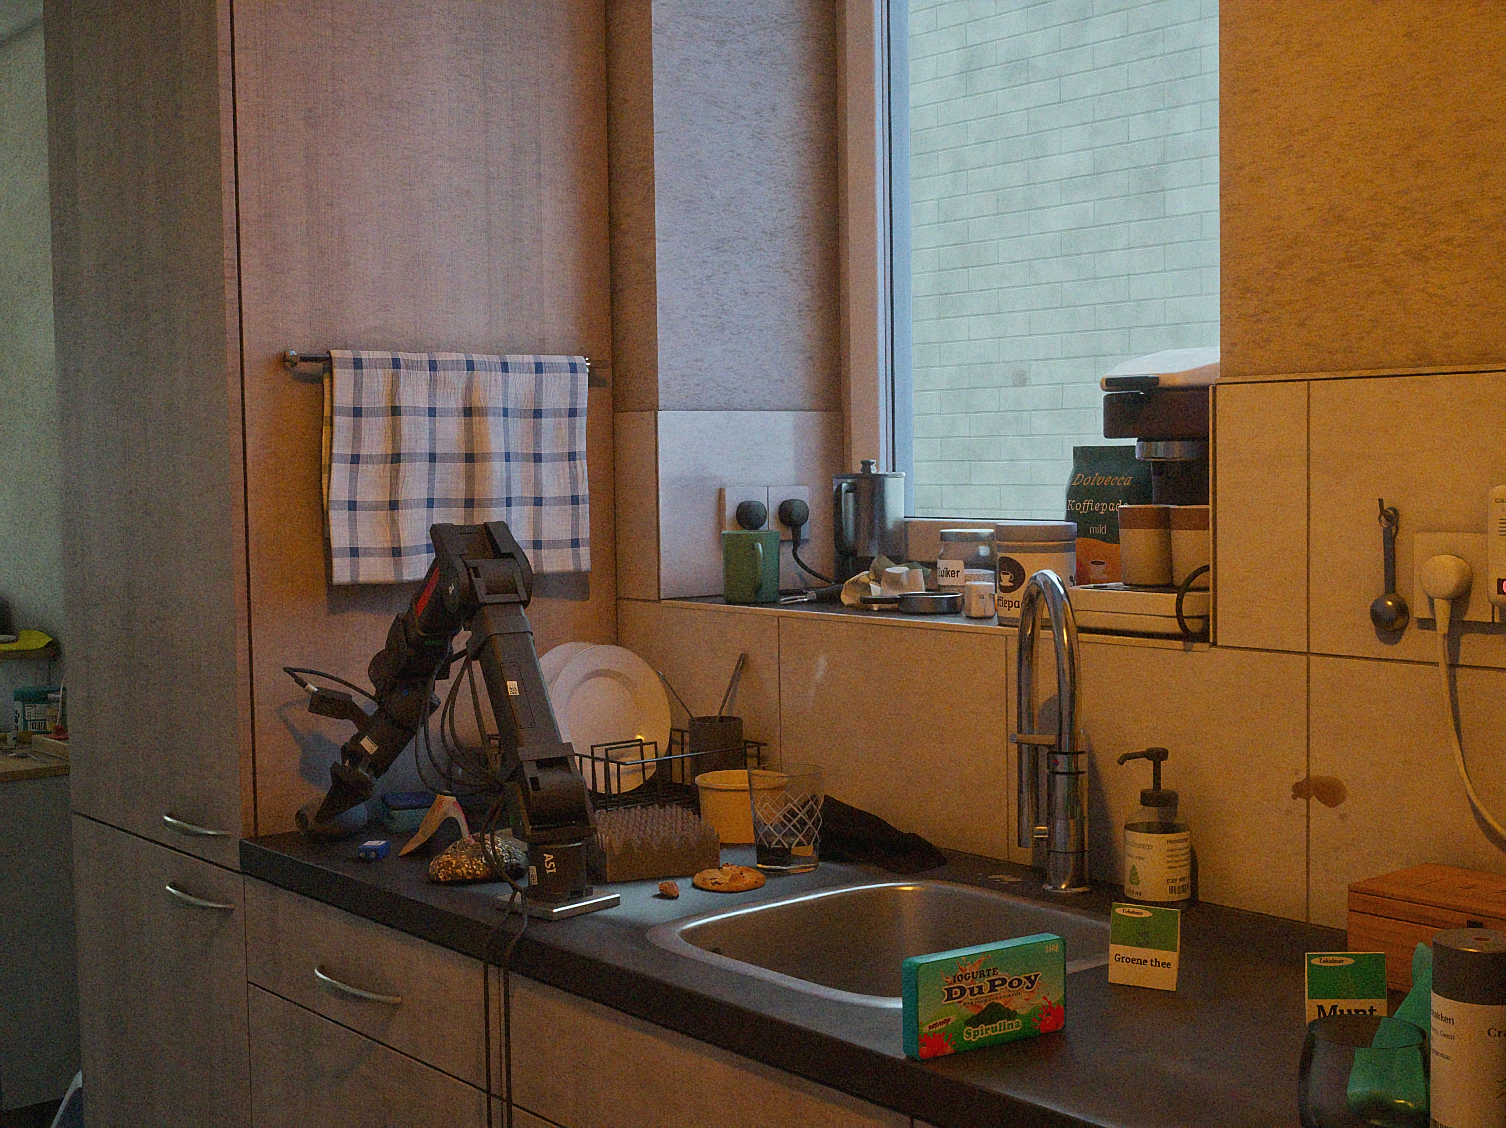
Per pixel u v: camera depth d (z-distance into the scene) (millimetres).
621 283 2734
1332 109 1833
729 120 2742
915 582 2459
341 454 2422
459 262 2584
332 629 2483
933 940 2082
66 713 4530
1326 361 1852
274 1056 2372
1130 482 2328
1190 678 1986
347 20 2467
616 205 2734
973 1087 1430
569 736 2544
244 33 2378
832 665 2414
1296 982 1687
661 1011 1730
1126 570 2140
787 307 2823
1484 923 1588
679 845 2153
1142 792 1961
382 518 2465
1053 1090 1413
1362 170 1811
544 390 2614
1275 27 1877
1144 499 2319
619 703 2603
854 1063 1531
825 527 2875
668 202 2678
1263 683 1916
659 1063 1746
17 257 4638
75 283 2759
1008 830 2197
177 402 2501
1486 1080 1158
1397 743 1804
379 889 2128
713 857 2166
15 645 4572
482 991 1980
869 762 2370
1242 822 1944
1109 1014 1601
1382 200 1797
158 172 2513
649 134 2666
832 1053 1551
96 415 2721
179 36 2442
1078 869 2032
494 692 2072
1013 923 2000
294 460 2441
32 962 3906
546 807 1995
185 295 2466
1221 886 1968
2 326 4744
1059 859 2033
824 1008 1632
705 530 2730
